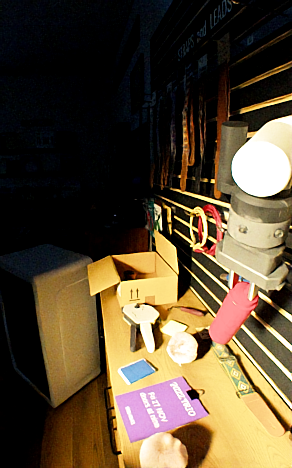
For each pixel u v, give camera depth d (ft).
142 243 7.230
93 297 5.251
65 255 5.255
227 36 2.304
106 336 3.180
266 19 2.124
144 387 2.413
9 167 14.624
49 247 5.771
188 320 3.474
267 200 1.085
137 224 7.132
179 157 4.475
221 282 3.282
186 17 3.693
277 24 1.927
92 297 5.229
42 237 15.878
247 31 2.418
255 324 2.602
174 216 5.066
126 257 4.756
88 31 9.274
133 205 9.223
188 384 2.432
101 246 7.027
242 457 1.698
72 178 15.553
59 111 14.597
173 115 3.575
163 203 5.222
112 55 11.744
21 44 9.951
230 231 1.289
